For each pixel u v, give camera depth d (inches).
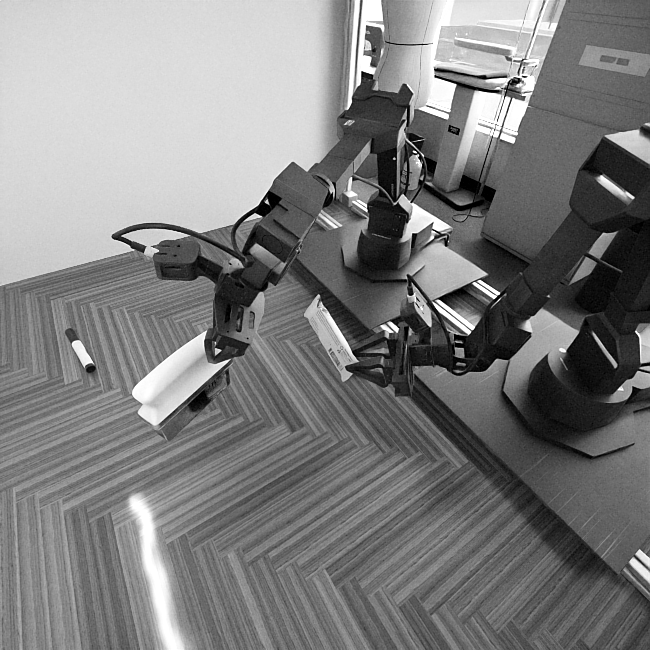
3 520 20.45
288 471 22.93
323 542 20.15
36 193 32.23
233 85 35.56
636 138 14.88
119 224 37.50
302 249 38.51
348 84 40.31
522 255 92.33
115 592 18.27
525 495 22.32
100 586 18.43
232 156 39.61
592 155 16.28
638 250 17.83
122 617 17.58
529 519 21.33
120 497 21.51
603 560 18.70
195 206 40.69
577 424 23.43
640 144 14.47
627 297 19.03
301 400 26.73
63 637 17.00
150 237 40.03
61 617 17.51
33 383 27.08
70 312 32.63
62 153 31.55
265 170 42.65
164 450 23.67
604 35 64.57
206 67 33.49
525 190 85.27
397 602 18.33
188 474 22.60
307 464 23.29
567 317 79.14
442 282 35.13
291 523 20.79
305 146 43.58
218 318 16.89
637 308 18.84
